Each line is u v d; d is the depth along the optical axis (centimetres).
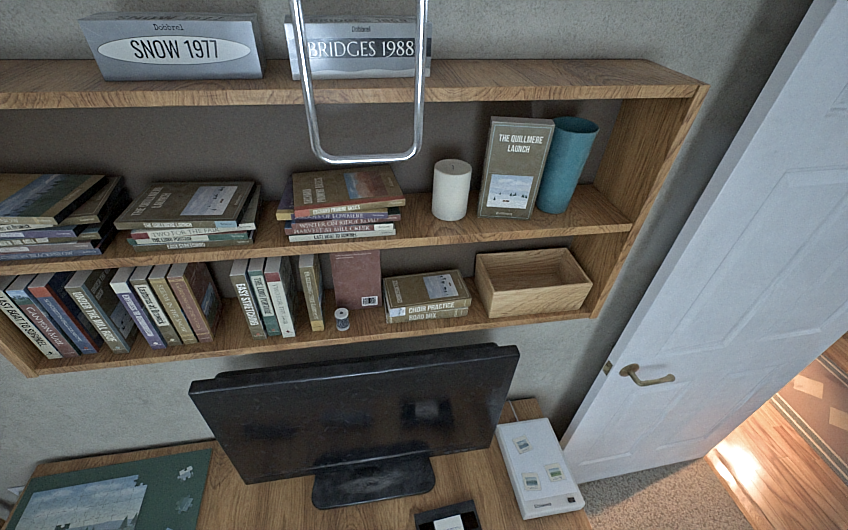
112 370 104.8
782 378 147.9
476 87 55.4
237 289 74.3
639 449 168.3
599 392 125.1
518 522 116.5
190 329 80.2
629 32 70.1
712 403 150.7
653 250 108.5
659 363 120.3
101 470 122.4
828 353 249.5
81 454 127.8
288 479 123.4
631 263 110.6
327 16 55.0
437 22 64.3
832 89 67.2
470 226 74.5
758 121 69.6
